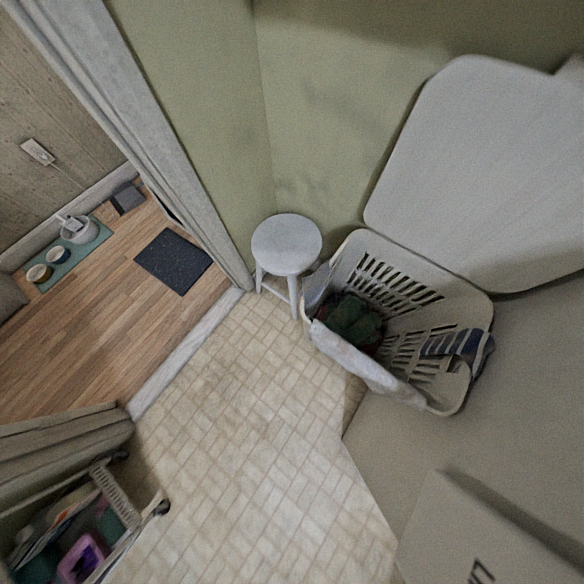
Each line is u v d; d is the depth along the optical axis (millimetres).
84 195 1271
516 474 247
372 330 792
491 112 245
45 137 1003
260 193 664
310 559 638
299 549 650
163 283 1097
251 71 398
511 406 304
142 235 1242
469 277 432
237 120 437
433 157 320
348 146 431
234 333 968
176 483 739
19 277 1157
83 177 1224
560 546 177
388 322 831
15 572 541
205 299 1047
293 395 849
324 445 772
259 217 742
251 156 535
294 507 698
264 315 998
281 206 789
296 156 543
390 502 396
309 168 549
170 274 1104
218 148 437
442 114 276
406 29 251
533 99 216
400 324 761
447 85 252
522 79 211
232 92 391
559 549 176
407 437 470
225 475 745
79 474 599
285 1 301
